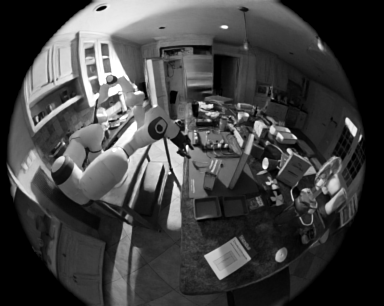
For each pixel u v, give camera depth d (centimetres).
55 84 33.6
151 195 121.2
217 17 62.0
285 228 35.2
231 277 24.5
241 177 64.4
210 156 79.7
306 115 247.0
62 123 72.2
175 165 198.1
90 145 43.1
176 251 97.2
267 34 65.5
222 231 42.7
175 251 97.2
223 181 63.5
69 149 28.8
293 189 51.4
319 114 176.1
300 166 43.3
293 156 44.9
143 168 195.3
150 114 45.0
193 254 35.6
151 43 174.5
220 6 33.4
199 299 45.4
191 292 20.7
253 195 54.6
